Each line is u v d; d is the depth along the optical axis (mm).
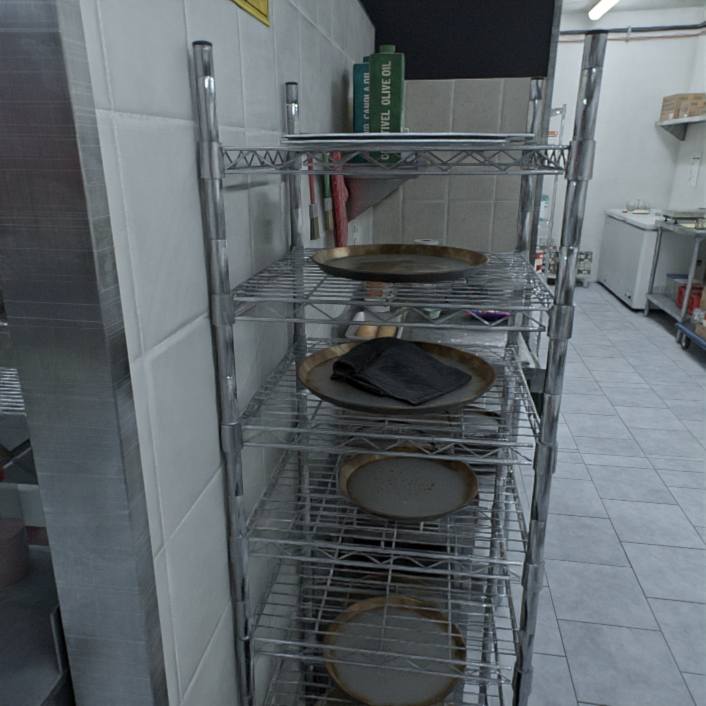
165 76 707
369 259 1142
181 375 783
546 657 1932
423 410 950
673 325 5551
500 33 2555
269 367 1196
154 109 683
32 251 583
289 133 1216
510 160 2699
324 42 1584
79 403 629
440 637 1368
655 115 6746
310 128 1465
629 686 1835
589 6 6228
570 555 2409
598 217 7155
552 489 2872
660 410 3747
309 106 1444
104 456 646
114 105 602
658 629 2050
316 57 1497
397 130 1703
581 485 2908
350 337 1896
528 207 1196
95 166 569
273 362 1224
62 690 781
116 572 694
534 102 1136
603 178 7015
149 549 714
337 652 1327
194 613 870
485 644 1545
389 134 808
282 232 1251
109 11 589
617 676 1868
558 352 807
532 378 1830
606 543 2484
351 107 2076
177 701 827
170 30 715
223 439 921
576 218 750
